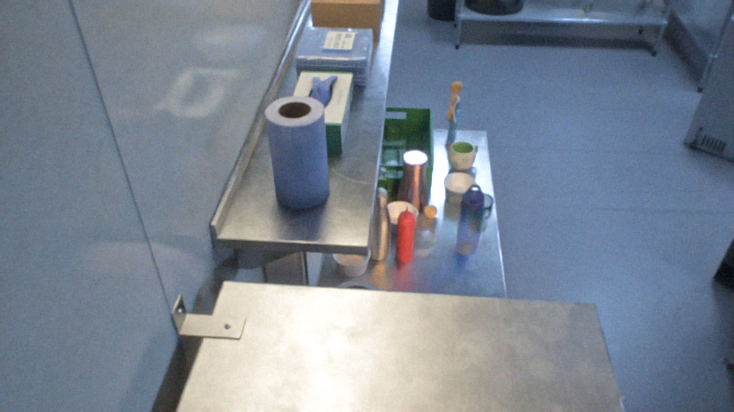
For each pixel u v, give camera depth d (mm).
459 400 842
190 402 839
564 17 4891
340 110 1281
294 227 1092
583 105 4396
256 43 1305
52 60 577
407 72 4793
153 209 822
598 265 3136
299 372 877
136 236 775
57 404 615
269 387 858
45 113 570
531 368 883
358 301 982
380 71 1560
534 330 936
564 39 5270
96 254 677
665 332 2800
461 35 5334
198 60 963
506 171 3771
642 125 4186
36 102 556
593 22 4864
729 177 3723
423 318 955
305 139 1036
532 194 3593
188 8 910
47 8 565
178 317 920
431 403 838
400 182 2058
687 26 4755
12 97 522
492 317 956
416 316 958
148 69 785
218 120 1077
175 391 937
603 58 4985
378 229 1802
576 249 3228
